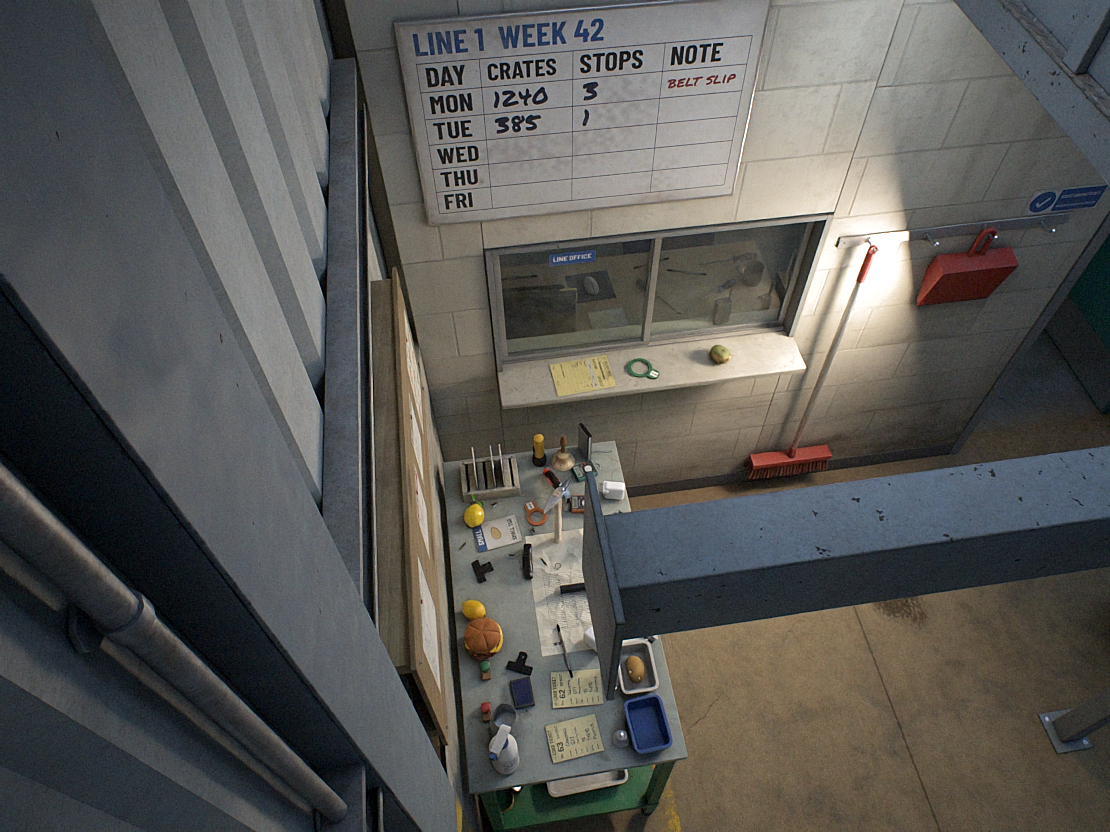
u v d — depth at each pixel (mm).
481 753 2344
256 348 986
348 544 1196
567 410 3212
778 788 3090
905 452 3885
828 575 907
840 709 3260
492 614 2588
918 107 2316
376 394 1939
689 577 860
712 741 3190
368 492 1407
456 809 2009
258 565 664
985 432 4041
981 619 3479
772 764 3140
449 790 1908
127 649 565
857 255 2761
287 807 881
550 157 2242
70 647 494
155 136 741
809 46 2112
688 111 2192
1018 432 4040
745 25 2021
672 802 3062
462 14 1909
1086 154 1263
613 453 2944
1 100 370
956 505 910
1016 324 3212
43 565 427
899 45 2149
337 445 1298
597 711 2412
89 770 525
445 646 2348
